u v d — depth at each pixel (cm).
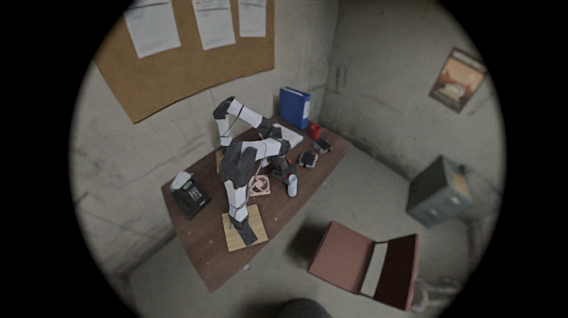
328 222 130.7
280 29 80.0
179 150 77.4
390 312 61.2
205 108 78.4
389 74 116.5
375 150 188.8
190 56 50.0
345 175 173.2
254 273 94.4
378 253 103.6
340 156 96.8
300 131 115.2
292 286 88.0
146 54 33.2
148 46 31.8
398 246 53.1
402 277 37.5
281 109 120.4
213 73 66.2
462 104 70.9
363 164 187.5
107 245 44.1
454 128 87.6
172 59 44.0
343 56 141.2
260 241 55.5
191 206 62.2
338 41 131.6
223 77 72.8
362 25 100.4
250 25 61.3
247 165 35.6
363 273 61.6
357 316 64.8
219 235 56.7
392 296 34.4
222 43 58.0
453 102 77.7
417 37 71.7
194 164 86.4
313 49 120.9
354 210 139.2
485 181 71.4
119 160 44.5
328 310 71.8
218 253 50.6
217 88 76.8
